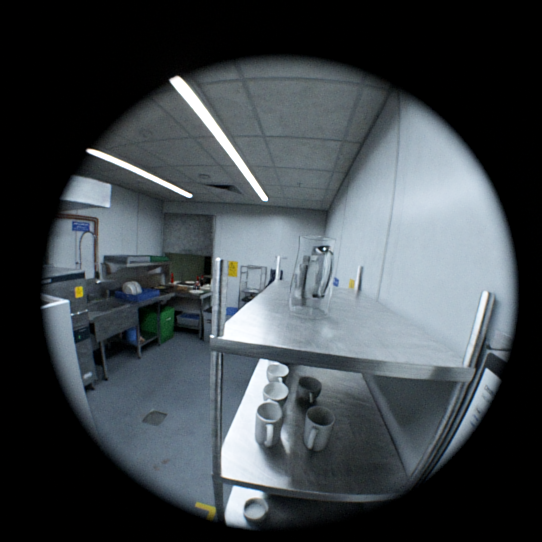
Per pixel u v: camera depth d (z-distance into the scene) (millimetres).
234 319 475
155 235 4081
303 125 1290
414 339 456
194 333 4301
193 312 4482
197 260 5988
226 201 3858
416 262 614
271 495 681
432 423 425
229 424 2104
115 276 3215
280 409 577
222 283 354
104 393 2195
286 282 1194
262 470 464
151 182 2826
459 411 350
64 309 625
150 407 2153
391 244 820
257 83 922
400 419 569
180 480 1416
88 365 2091
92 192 1735
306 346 371
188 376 2841
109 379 2464
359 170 1501
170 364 3067
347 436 592
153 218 3940
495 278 314
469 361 328
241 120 1286
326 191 2678
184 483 1398
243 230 4052
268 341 376
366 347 392
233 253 4154
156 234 4107
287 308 619
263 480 438
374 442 570
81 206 1827
